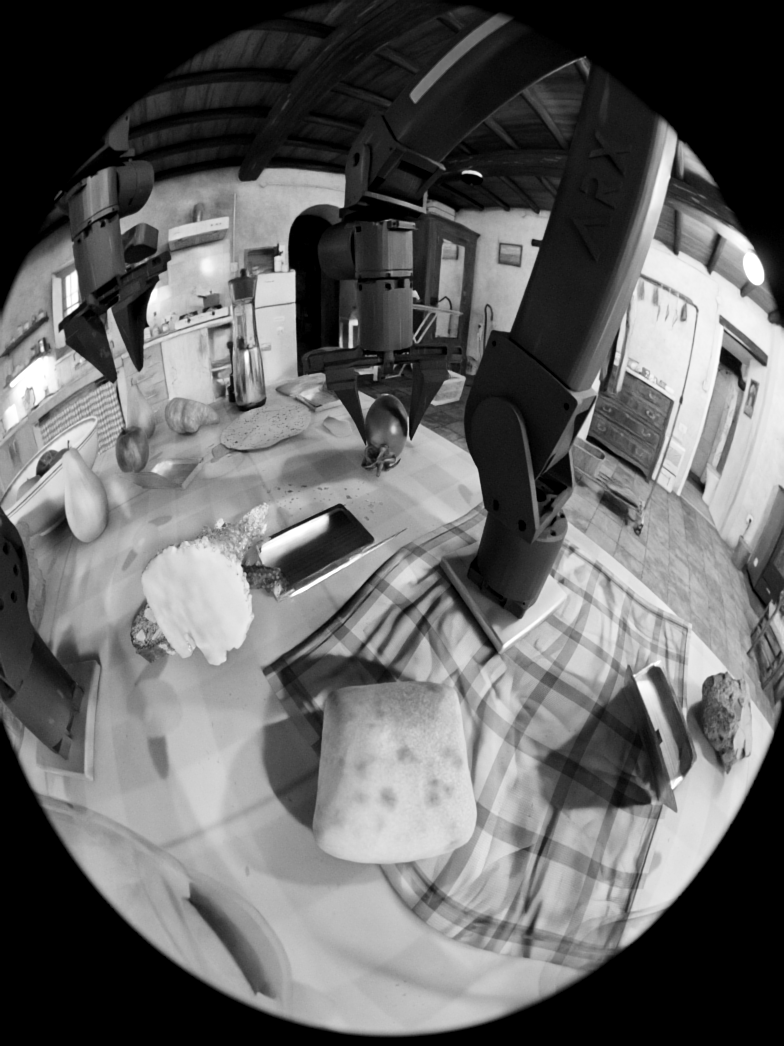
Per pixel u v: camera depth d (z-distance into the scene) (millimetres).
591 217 72
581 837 84
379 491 315
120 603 171
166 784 92
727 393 1820
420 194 185
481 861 88
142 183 101
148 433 406
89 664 113
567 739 132
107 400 1472
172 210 1389
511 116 904
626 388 2216
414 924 65
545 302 111
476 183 1816
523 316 124
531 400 133
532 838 92
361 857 77
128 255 151
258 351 456
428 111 100
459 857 91
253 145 1181
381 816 85
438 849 80
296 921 60
